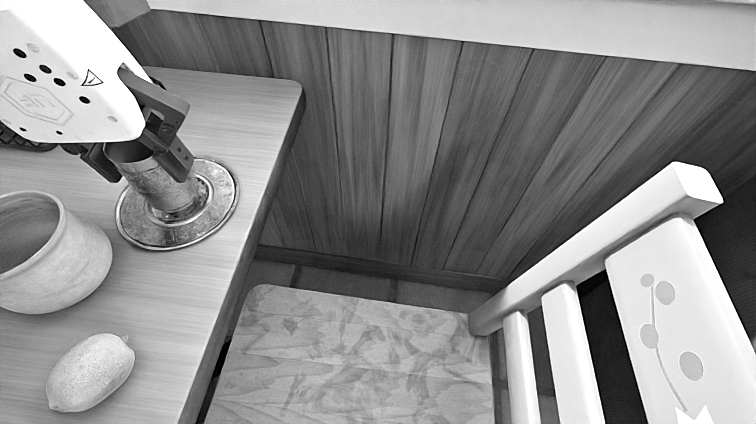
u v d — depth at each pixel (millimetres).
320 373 569
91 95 229
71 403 249
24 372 292
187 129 453
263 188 403
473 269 1024
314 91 587
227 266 349
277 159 432
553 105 544
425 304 1106
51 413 276
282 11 475
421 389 559
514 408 447
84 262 298
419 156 677
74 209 382
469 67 512
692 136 553
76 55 212
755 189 525
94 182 402
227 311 336
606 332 830
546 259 429
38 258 263
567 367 369
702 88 488
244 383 558
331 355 584
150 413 278
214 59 565
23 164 415
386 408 543
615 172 638
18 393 283
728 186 626
